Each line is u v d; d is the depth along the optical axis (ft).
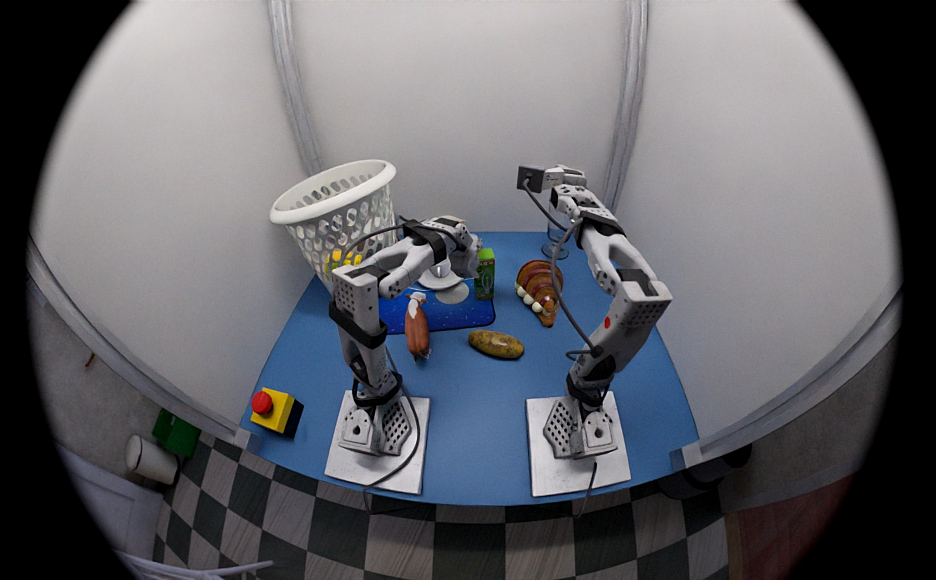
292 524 2.227
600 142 1.698
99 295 0.295
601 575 1.623
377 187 1.269
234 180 1.091
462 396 1.270
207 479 2.327
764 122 0.408
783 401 0.363
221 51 0.613
